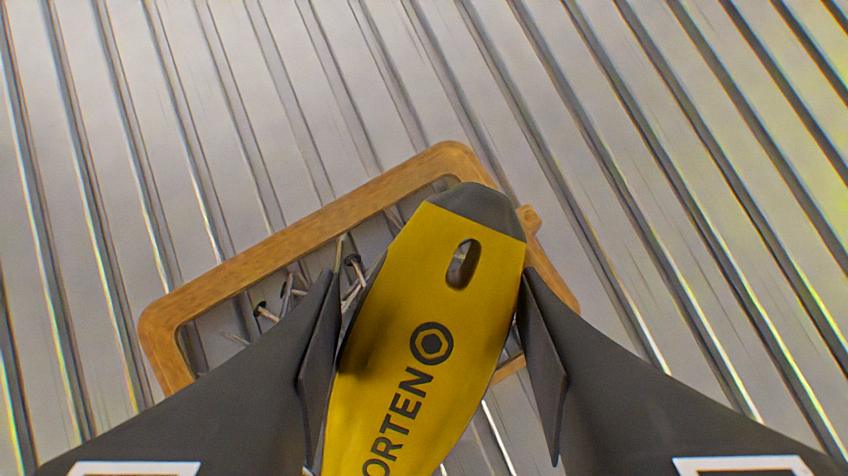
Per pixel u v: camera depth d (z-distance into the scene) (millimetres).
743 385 293
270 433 91
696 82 348
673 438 84
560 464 294
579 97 346
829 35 357
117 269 330
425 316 125
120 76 370
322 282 139
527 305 134
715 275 311
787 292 307
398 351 126
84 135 357
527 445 286
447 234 127
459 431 135
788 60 352
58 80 357
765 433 85
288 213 326
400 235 137
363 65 355
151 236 323
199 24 368
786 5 366
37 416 294
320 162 337
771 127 338
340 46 359
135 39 364
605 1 367
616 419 89
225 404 93
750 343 299
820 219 324
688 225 320
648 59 353
